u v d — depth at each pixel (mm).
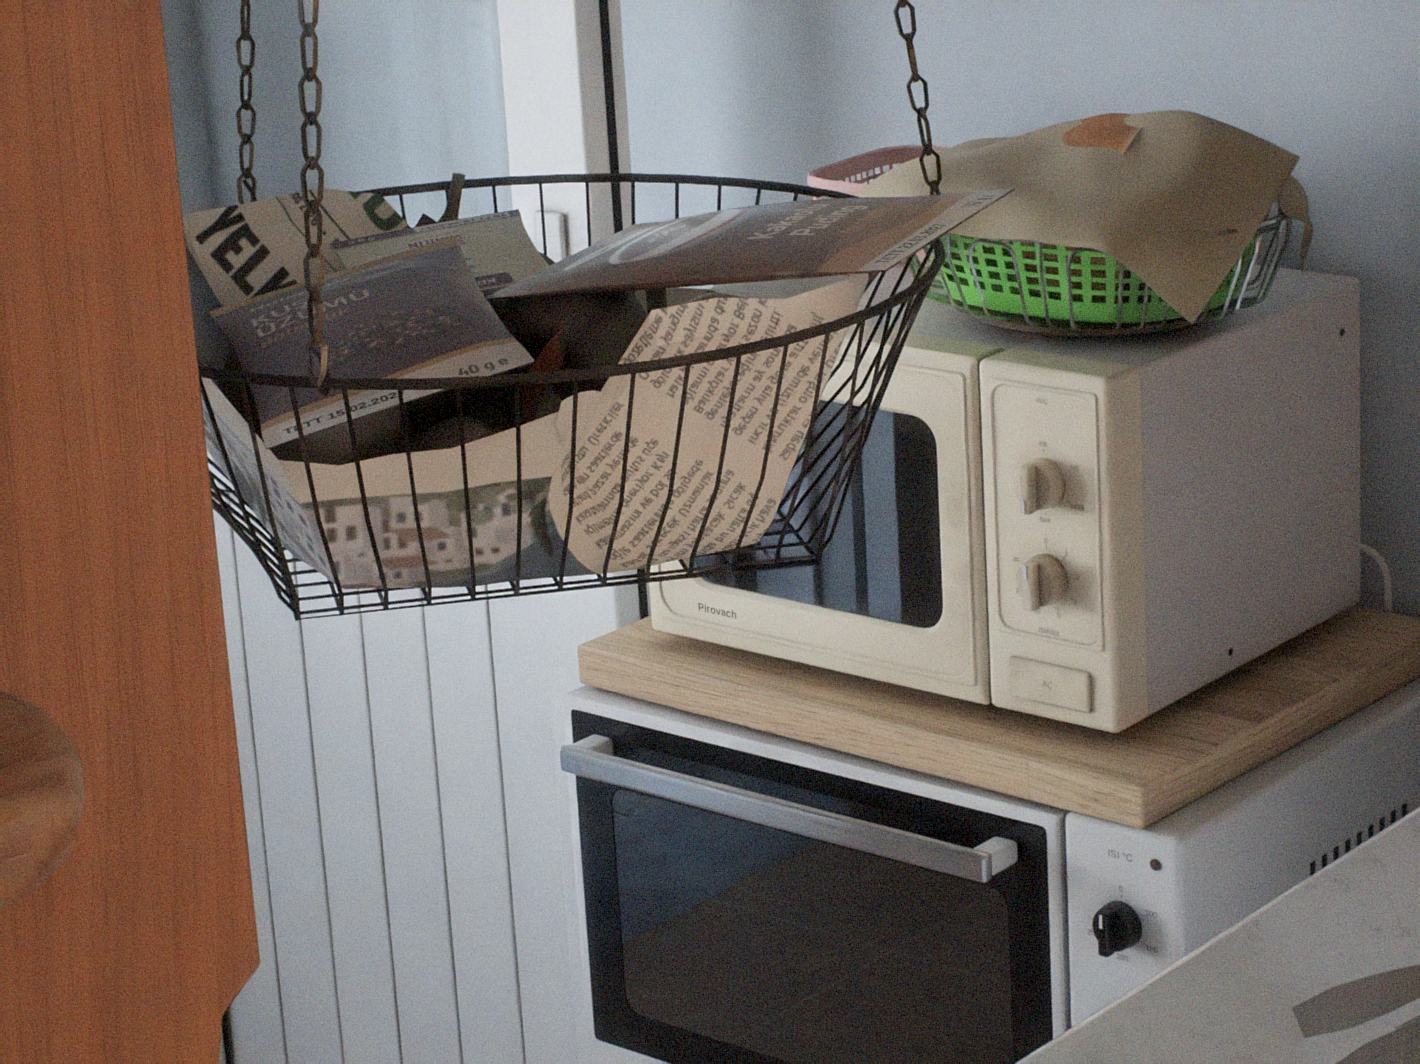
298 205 1321
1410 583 2897
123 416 779
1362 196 2830
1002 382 2577
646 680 2851
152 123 773
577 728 2895
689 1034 2905
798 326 1145
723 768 2798
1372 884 2254
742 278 1154
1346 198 2840
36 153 750
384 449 1176
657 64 3281
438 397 1214
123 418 779
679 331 1121
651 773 2790
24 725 658
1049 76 2997
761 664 2826
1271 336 2679
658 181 1360
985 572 2643
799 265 1148
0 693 678
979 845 2614
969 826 2646
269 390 1159
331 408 1139
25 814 625
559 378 1085
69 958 791
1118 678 2586
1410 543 2887
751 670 2814
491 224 1287
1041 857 2608
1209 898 2565
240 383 1106
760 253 1163
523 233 1274
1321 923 2202
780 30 3175
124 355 777
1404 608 2907
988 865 2592
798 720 2747
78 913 791
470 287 1198
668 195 3316
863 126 3142
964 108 3064
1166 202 2530
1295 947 2171
